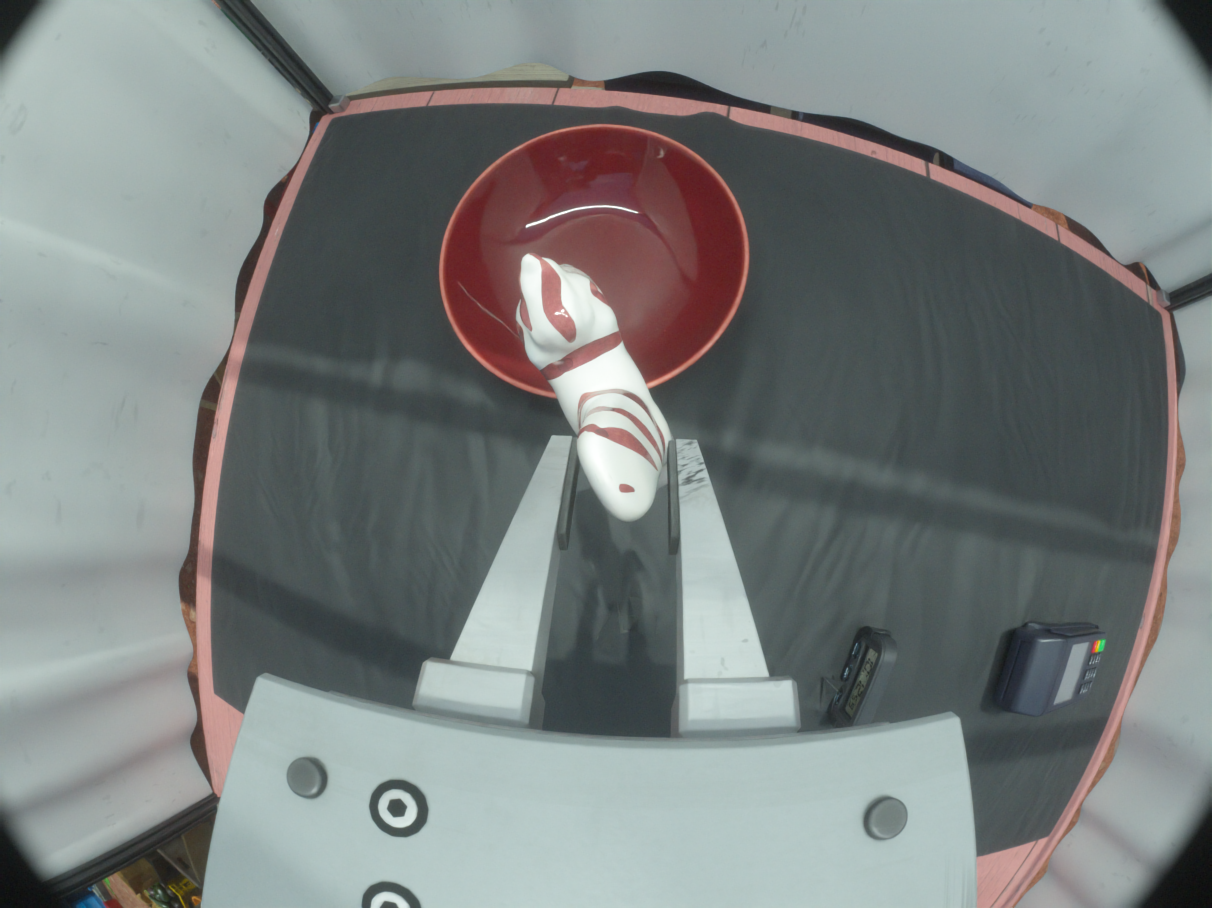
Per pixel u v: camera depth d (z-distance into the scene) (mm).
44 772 151
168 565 417
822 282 388
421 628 401
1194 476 282
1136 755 241
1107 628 316
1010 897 279
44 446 238
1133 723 266
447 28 366
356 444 422
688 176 356
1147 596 307
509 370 349
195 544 1404
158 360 368
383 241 438
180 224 349
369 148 454
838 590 366
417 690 81
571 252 401
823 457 377
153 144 273
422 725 57
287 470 429
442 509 407
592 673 382
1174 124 128
